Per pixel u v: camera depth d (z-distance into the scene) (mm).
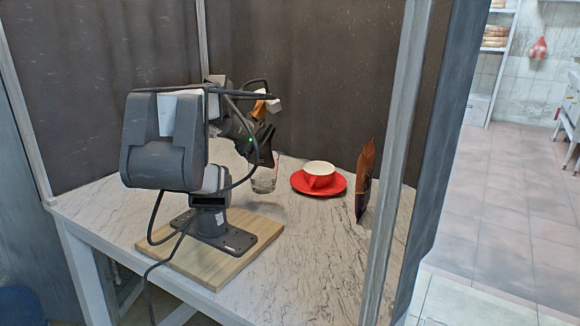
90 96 916
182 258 659
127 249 706
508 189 2868
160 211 837
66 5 814
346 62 959
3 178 1219
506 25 4293
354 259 696
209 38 1177
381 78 916
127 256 708
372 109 954
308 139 1116
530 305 1735
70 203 859
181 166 415
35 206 1250
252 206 869
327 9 926
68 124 879
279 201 895
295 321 555
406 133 316
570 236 2284
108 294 1406
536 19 4124
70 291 1413
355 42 920
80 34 858
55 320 1578
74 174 922
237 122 735
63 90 849
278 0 1008
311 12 964
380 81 919
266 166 814
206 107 452
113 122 979
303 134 1116
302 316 565
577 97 3235
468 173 3130
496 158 3470
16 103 746
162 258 659
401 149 323
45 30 787
